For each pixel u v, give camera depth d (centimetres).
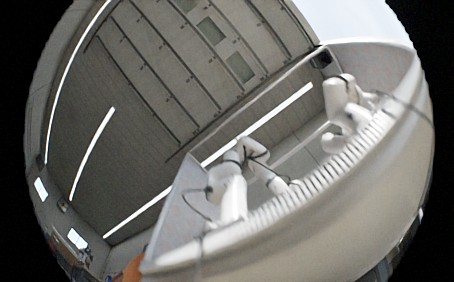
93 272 474.6
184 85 383.5
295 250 37.5
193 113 410.7
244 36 338.4
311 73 377.2
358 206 32.0
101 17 294.3
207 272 34.2
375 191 30.4
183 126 424.3
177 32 332.1
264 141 451.3
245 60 360.9
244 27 329.6
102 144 458.5
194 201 110.4
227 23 326.1
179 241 77.4
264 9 297.0
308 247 37.4
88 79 371.6
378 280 47.9
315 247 37.8
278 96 403.9
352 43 72.2
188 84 382.8
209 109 406.8
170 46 343.9
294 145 396.0
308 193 28.4
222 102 400.1
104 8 279.9
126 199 548.4
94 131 440.2
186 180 117.6
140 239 560.6
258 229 30.7
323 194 27.4
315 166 297.6
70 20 203.3
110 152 469.6
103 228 656.8
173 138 438.7
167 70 368.1
